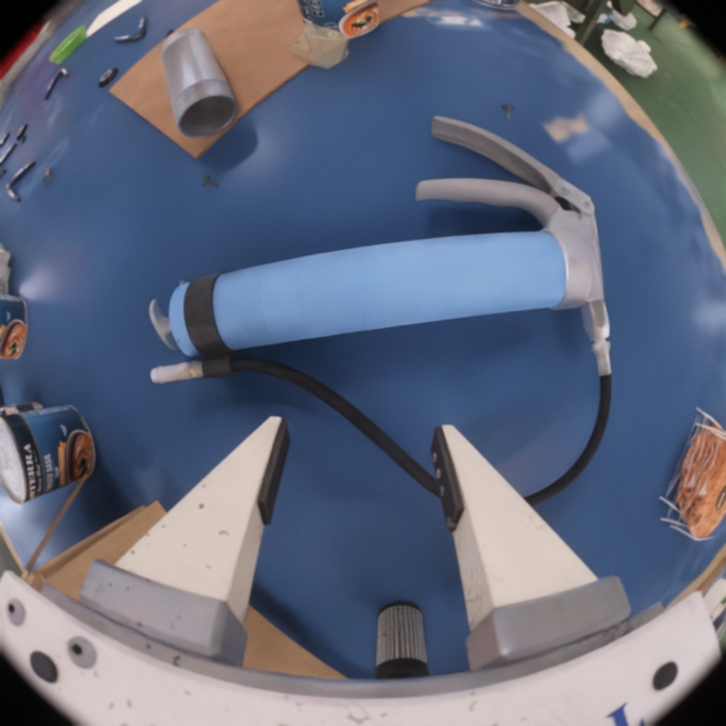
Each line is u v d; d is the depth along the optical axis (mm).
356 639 272
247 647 206
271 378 273
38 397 294
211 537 59
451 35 259
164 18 284
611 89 247
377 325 230
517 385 261
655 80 910
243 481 75
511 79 256
